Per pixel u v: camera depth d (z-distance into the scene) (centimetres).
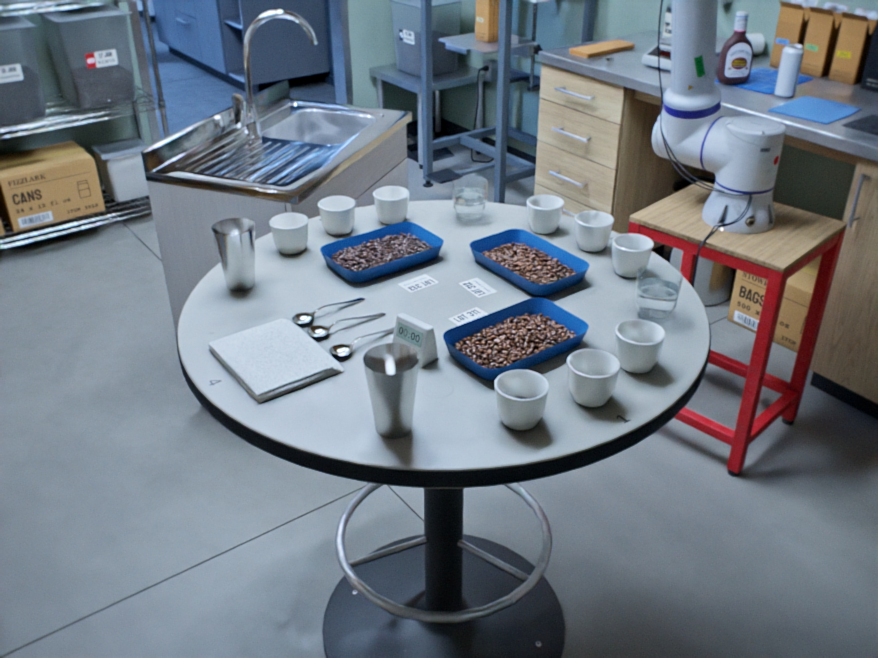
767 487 255.4
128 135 428.7
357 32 480.6
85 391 299.1
